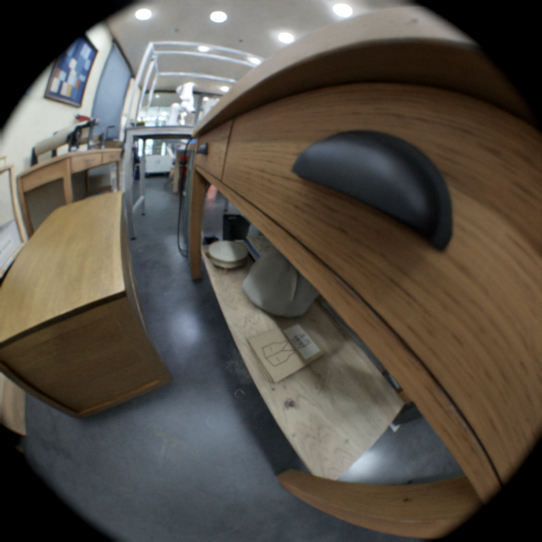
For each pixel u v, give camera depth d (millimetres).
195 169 610
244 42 838
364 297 86
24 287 110
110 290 229
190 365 589
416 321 61
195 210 733
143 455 253
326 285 111
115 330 268
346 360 550
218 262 727
